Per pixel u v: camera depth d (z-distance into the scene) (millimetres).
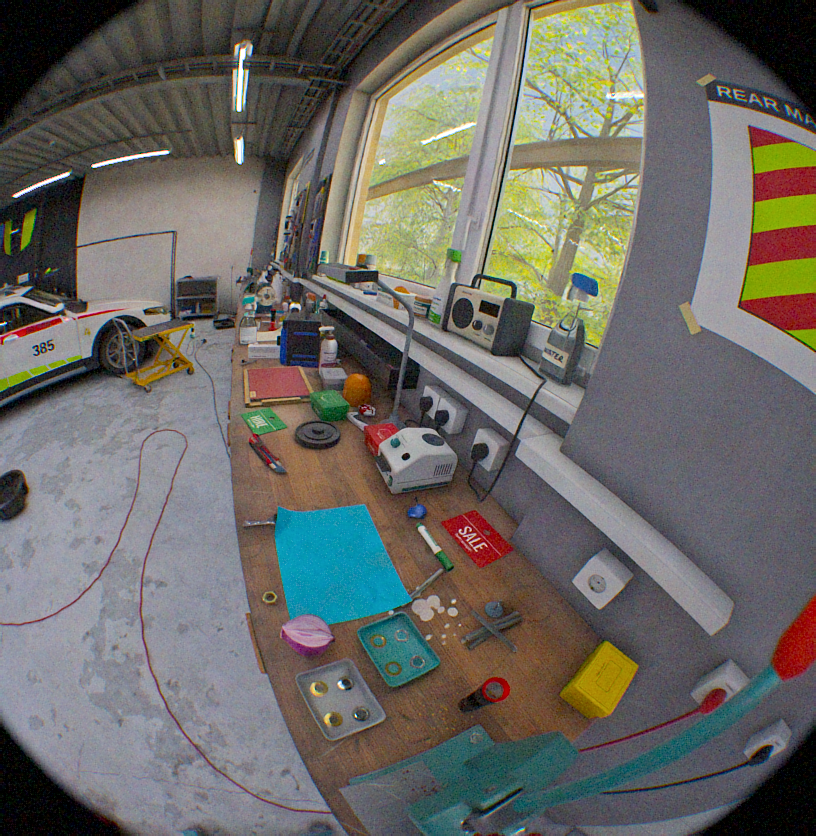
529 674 396
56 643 512
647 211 324
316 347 1375
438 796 141
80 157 1682
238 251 5501
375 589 527
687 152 213
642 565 360
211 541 1469
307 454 850
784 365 194
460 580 575
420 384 1102
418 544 645
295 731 267
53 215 2418
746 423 258
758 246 184
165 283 5008
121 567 1094
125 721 439
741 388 261
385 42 977
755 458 245
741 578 240
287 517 623
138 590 1037
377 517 695
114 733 348
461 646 445
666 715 268
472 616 502
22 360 1504
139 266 4474
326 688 340
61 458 1501
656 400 386
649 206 318
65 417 1912
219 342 4336
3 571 530
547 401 614
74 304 2171
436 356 966
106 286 4218
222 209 4805
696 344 315
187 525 1505
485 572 599
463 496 810
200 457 2044
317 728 280
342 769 227
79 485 1394
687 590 286
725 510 284
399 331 1191
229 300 5980
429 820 92
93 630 718
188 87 1320
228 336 4656
